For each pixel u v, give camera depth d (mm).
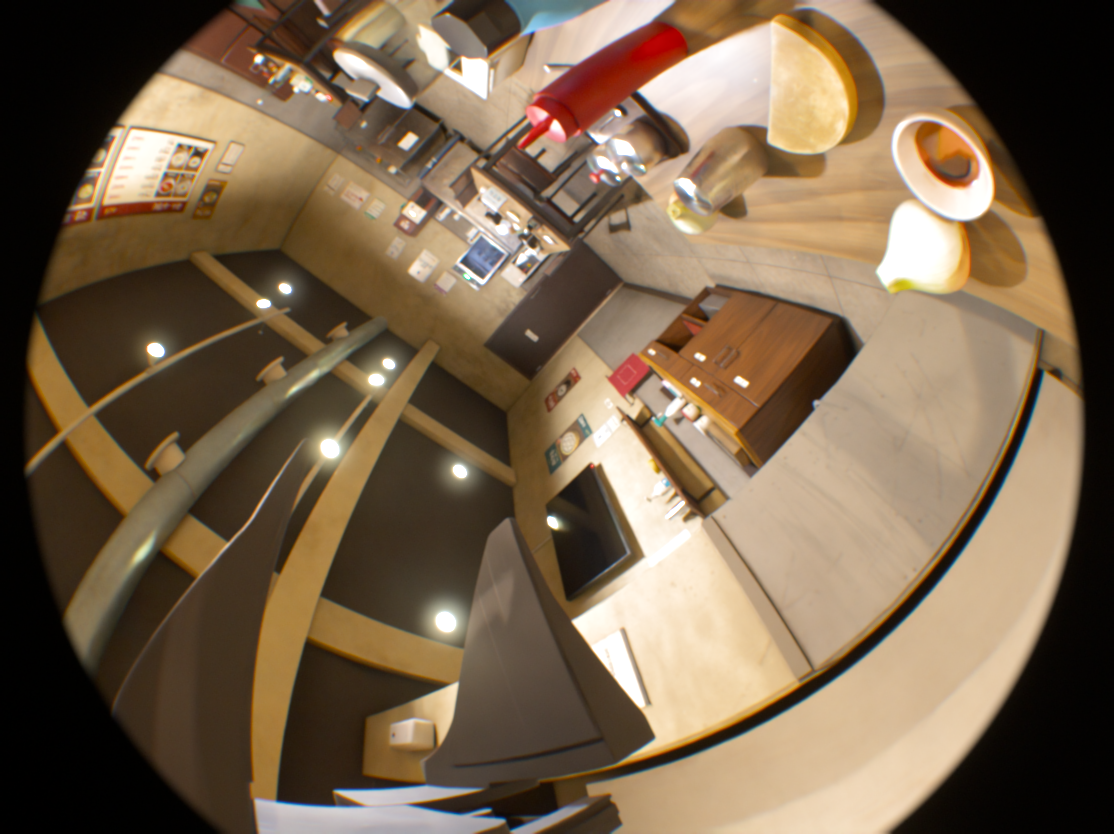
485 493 3180
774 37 76
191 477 870
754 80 144
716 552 454
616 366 3377
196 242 1661
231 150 1278
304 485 1510
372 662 1153
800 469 409
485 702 74
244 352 1880
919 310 305
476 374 4919
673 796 443
